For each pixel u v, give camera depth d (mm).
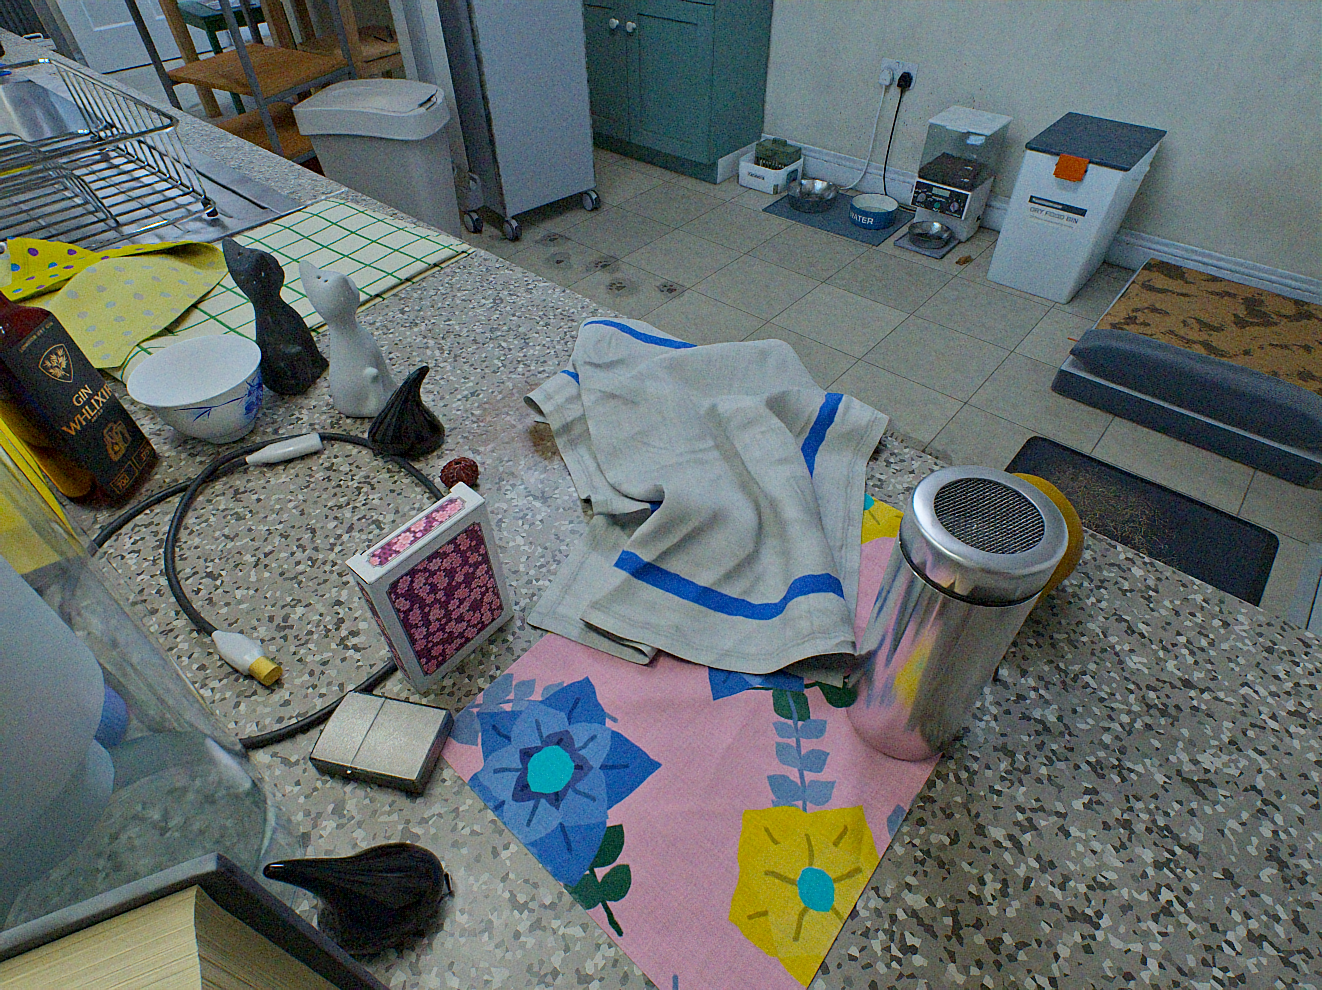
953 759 341
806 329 2255
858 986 277
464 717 359
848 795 329
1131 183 2168
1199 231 2328
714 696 365
